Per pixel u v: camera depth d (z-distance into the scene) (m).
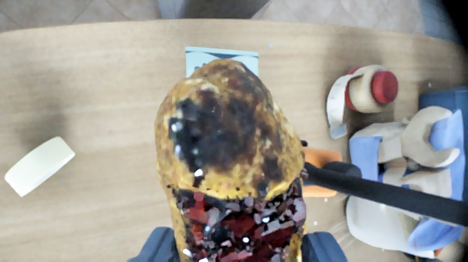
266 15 1.273
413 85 0.359
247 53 0.270
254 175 0.059
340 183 0.104
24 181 0.169
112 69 0.232
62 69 0.219
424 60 0.367
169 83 0.249
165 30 0.243
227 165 0.056
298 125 0.297
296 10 1.324
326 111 0.308
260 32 0.274
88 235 0.236
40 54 0.212
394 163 0.262
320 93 0.303
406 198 0.076
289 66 0.288
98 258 0.240
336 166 0.143
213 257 0.068
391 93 0.271
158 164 0.067
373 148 0.280
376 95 0.273
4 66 0.203
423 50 0.365
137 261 0.074
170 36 0.245
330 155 0.156
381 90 0.266
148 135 0.246
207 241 0.066
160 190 0.254
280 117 0.075
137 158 0.245
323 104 0.306
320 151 0.155
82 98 0.226
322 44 0.300
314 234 0.087
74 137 0.226
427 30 1.705
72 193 0.229
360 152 0.297
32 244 0.220
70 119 0.224
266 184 0.061
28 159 0.169
